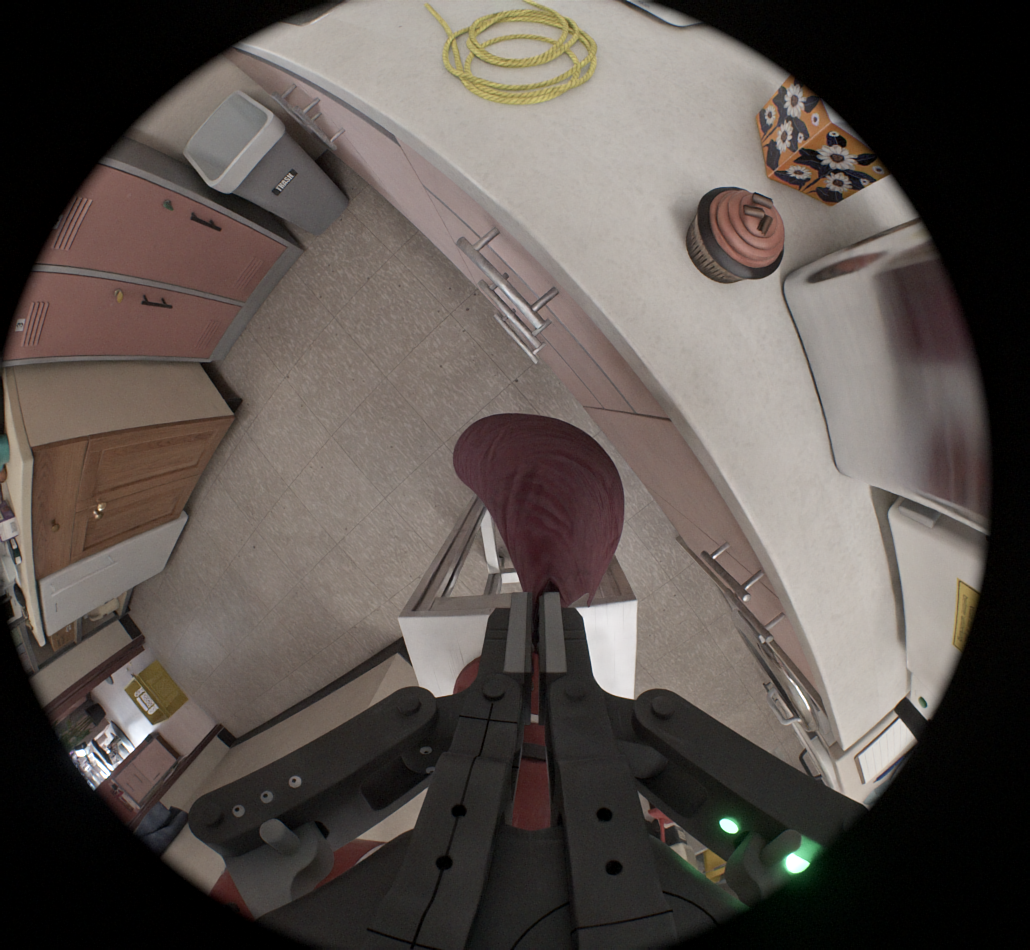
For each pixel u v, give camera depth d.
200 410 1.001
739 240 0.151
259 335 1.165
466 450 0.338
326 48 0.173
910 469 0.130
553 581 0.109
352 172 0.984
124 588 1.198
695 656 1.245
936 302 0.071
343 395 1.178
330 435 1.218
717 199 0.154
